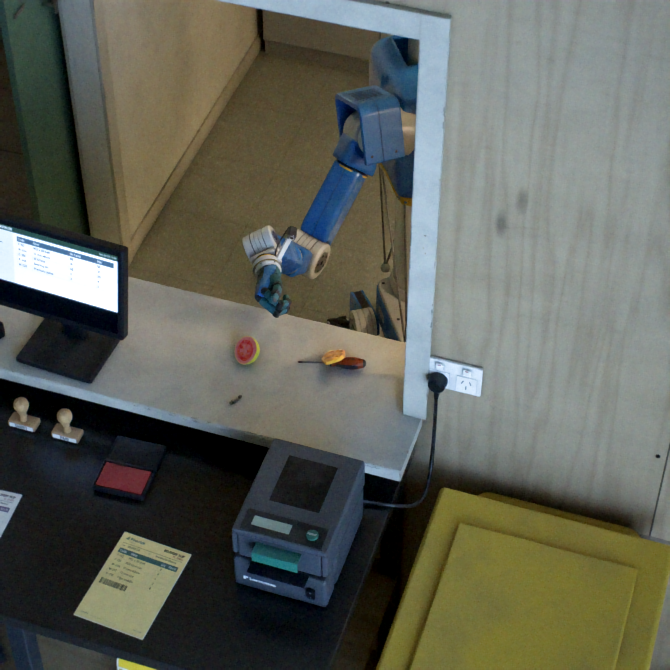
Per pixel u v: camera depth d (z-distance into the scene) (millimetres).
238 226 5156
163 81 4982
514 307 2949
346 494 2978
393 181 3915
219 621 2976
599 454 3144
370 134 3692
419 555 3121
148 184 5055
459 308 2996
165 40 4921
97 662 3382
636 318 2870
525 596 3038
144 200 5052
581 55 2531
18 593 3019
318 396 3269
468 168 2761
